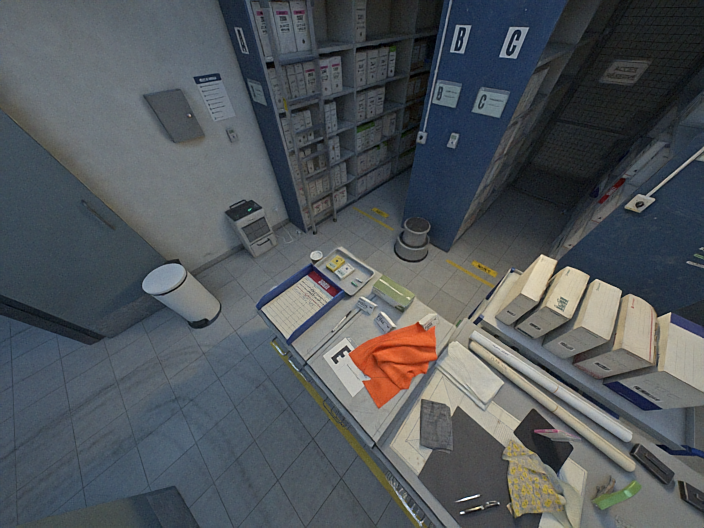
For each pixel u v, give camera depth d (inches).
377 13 95.57
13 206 50.91
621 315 38.21
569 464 31.83
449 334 39.31
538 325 41.89
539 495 29.55
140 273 76.46
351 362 36.42
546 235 113.53
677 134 56.39
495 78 59.25
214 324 84.38
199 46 63.43
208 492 55.62
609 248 63.29
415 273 98.89
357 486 55.91
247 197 97.55
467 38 58.58
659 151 59.49
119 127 60.83
